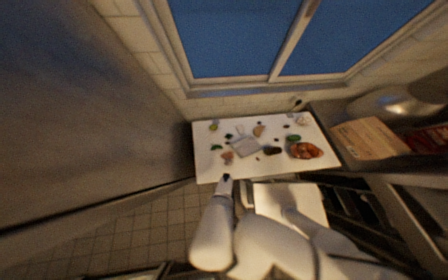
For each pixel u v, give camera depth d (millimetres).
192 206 1297
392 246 1063
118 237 1166
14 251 124
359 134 649
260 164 679
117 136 274
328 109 868
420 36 484
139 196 309
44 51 175
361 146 651
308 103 899
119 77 314
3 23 143
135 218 1236
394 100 648
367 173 653
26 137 145
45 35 180
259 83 728
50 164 160
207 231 193
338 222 1118
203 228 202
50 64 179
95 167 216
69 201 173
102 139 238
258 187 691
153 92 484
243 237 167
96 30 270
